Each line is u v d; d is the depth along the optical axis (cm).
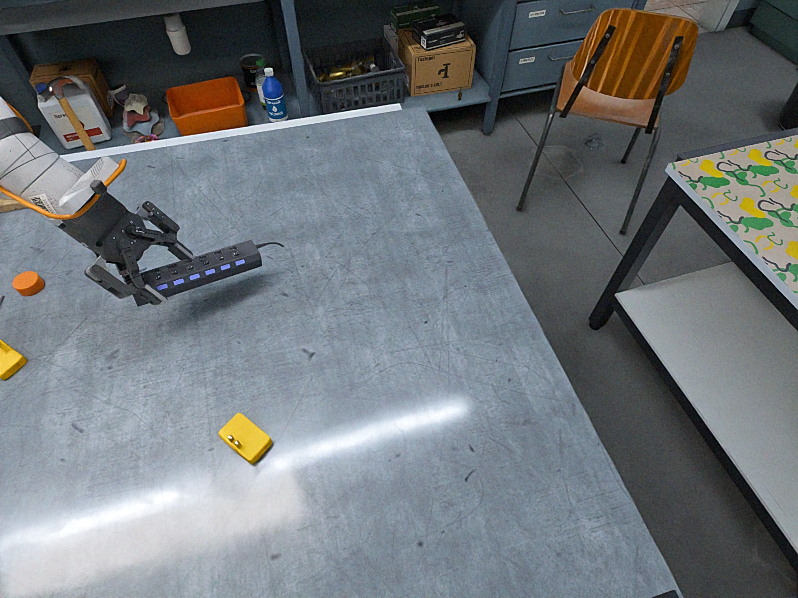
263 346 76.7
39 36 208.0
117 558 59.4
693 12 331.3
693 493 148.9
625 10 145.4
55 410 70.3
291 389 72.5
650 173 234.7
